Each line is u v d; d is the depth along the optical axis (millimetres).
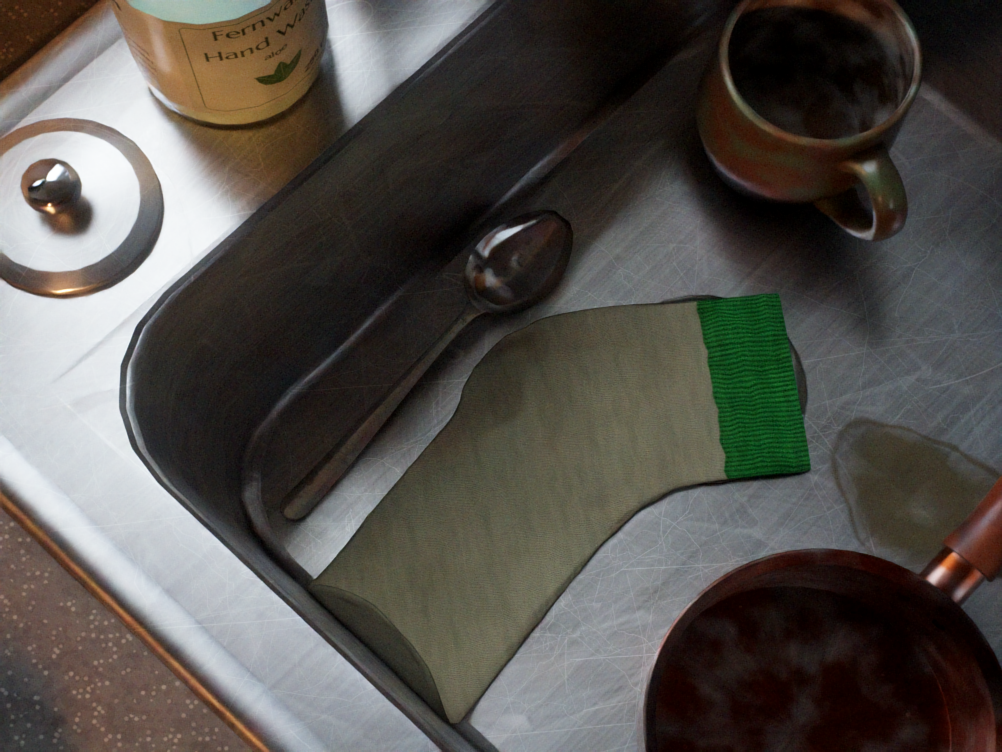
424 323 781
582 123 804
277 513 756
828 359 781
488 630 742
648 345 776
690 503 762
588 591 751
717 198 800
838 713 734
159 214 611
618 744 734
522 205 797
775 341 778
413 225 738
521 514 756
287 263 665
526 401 770
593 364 774
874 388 778
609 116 810
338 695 572
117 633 578
